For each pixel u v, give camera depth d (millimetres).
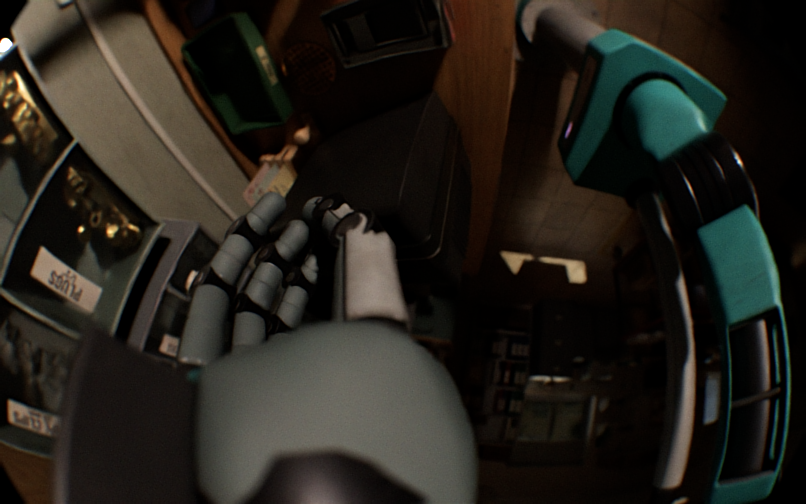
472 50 283
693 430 1500
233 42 298
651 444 1792
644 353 2101
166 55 255
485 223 635
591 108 274
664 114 169
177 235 324
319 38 303
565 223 1700
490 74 310
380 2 201
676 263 250
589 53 232
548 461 2299
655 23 361
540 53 756
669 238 273
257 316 89
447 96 366
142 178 312
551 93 937
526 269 2429
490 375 3057
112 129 219
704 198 127
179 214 414
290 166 533
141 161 301
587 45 231
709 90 120
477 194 553
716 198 113
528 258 2249
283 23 276
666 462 125
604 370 2355
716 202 115
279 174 521
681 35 309
